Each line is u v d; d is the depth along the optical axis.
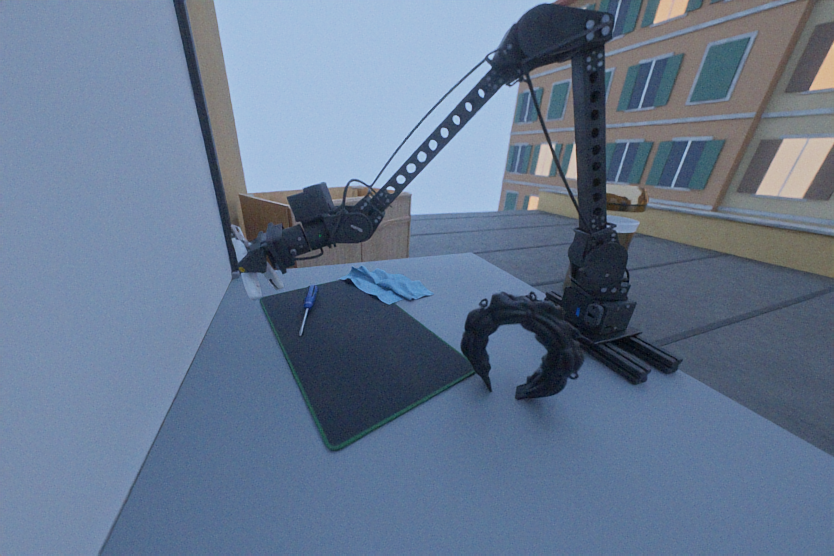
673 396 0.467
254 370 0.492
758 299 2.590
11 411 0.202
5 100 0.222
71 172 0.280
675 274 3.114
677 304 2.445
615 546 0.282
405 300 0.747
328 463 0.348
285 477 0.332
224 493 0.314
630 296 2.562
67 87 0.286
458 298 0.767
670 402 0.455
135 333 0.354
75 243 0.275
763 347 1.900
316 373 0.484
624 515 0.307
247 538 0.279
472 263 1.025
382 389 0.456
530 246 3.939
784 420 1.354
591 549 0.279
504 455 0.365
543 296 0.795
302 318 0.643
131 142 0.390
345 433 0.382
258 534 0.282
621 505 0.316
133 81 0.412
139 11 0.452
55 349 0.242
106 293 0.310
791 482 0.345
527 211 6.601
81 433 0.259
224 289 0.752
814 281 3.053
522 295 0.729
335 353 0.534
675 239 4.460
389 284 0.783
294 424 0.397
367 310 0.685
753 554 0.280
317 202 0.504
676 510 0.313
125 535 0.278
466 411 0.426
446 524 0.295
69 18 0.299
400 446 0.372
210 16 1.642
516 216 5.978
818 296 2.695
